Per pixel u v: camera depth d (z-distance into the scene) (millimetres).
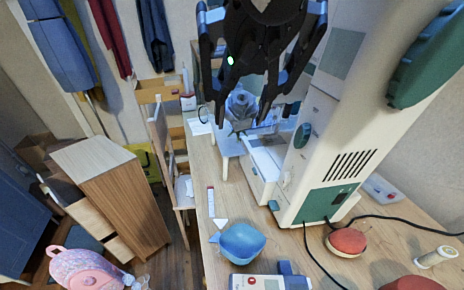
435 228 364
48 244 1513
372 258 337
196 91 1257
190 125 740
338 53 184
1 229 1130
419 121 389
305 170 267
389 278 313
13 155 1566
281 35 144
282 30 141
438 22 139
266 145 451
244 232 366
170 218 1573
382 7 141
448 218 366
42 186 790
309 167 259
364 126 213
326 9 137
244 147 477
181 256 1334
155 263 1317
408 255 335
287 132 482
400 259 331
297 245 367
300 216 348
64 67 870
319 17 139
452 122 341
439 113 357
